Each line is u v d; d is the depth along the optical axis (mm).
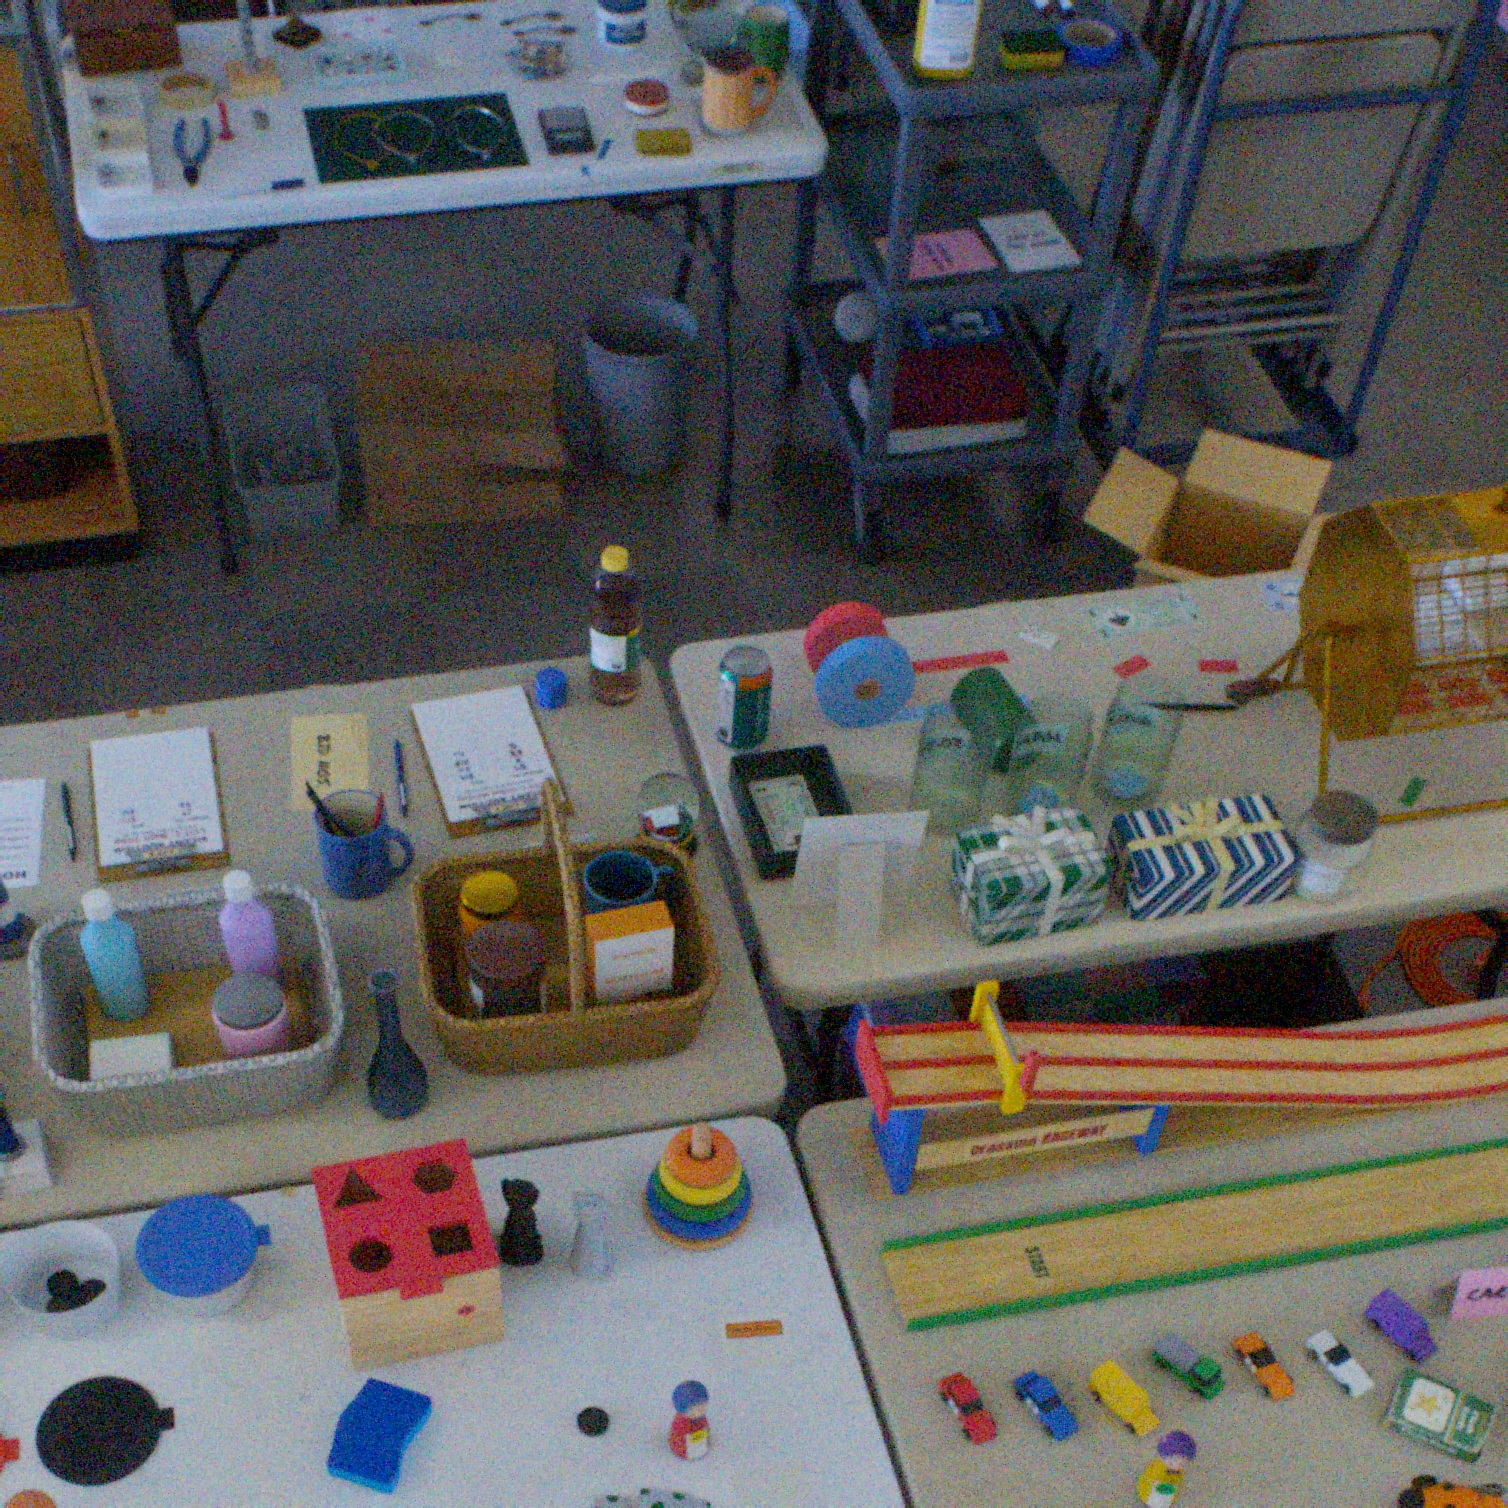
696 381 4172
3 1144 2008
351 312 4288
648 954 2091
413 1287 1827
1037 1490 1879
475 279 4373
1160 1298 2006
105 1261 1988
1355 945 3299
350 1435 1865
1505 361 4284
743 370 4199
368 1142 2094
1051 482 3788
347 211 3193
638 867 2183
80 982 2180
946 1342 1970
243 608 3722
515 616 3727
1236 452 3699
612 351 3938
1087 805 2409
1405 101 3293
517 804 2372
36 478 3680
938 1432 1912
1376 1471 1899
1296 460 3680
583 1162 2086
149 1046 2086
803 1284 2005
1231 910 2314
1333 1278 2024
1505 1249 2050
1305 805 2417
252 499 3910
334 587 3763
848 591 3792
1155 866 2254
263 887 2153
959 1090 1962
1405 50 3272
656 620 3730
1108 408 3842
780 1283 2005
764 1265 2017
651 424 3878
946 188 3637
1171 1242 2038
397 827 2360
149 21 3314
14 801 2369
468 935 2151
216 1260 1932
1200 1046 2096
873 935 2256
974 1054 1994
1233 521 3709
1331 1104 2104
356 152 3228
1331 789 2434
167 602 3727
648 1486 1872
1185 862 2259
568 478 3972
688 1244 2015
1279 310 3746
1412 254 3529
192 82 3343
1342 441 3835
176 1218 1959
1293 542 3692
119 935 2048
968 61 3174
